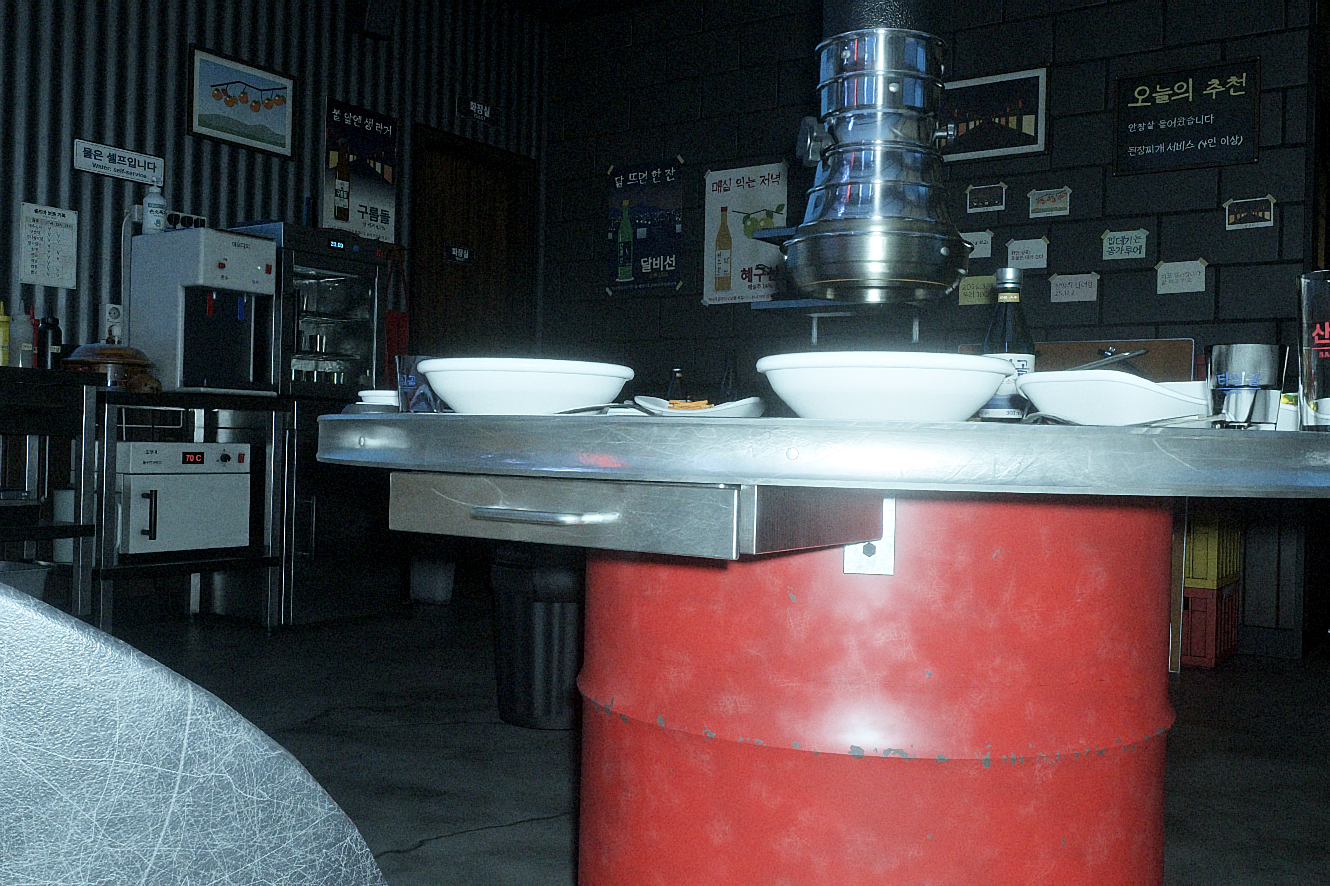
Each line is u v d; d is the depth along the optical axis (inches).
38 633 13.27
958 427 27.93
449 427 33.30
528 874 75.91
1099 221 179.15
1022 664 38.55
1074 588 39.25
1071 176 181.53
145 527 149.91
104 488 142.44
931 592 38.11
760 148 211.71
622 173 228.37
